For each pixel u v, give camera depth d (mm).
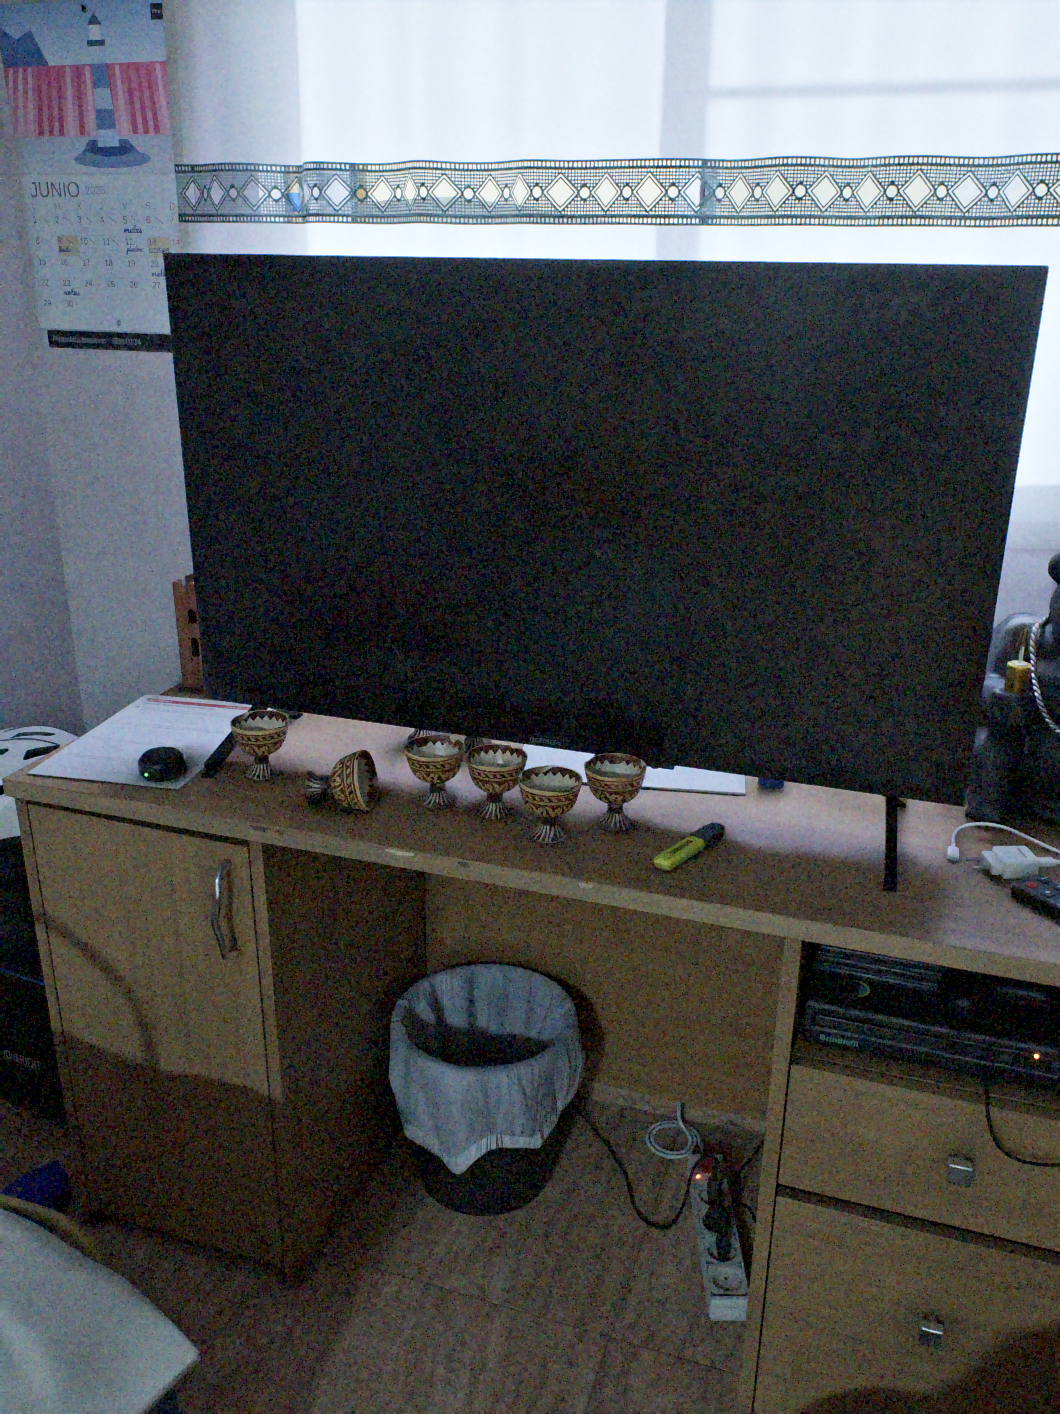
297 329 1380
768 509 1276
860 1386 1404
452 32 1480
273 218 1649
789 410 1234
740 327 1222
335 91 1536
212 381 1439
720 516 1295
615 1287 1684
